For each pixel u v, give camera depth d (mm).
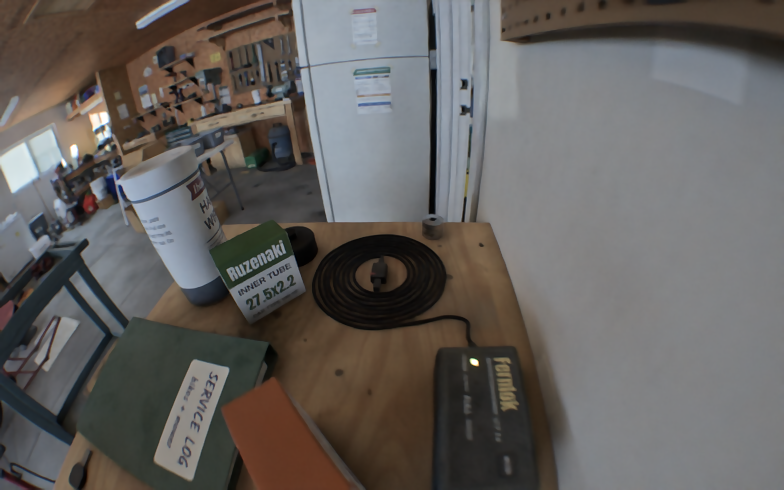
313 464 117
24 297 501
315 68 1376
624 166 126
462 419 179
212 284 335
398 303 338
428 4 1582
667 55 68
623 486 84
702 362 62
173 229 270
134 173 236
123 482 137
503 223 395
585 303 174
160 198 245
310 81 1437
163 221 259
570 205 200
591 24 98
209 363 245
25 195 2279
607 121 136
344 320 323
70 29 910
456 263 393
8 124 1474
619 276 135
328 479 110
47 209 2807
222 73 3240
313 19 1188
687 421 61
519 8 185
